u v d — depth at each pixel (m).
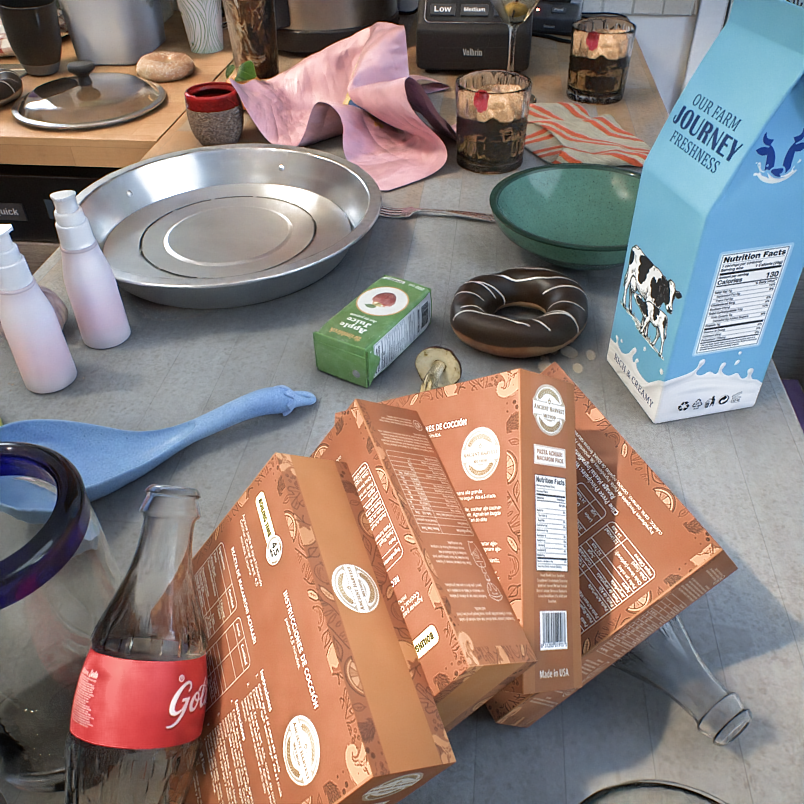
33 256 1.165
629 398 0.575
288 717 0.280
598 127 0.965
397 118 0.892
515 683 0.296
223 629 0.325
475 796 0.356
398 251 0.752
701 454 0.528
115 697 0.291
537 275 0.645
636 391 0.568
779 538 0.470
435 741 0.265
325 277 0.717
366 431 0.333
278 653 0.292
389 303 0.608
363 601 0.290
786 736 0.376
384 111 0.902
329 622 0.273
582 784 0.360
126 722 0.289
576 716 0.385
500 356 0.618
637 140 0.951
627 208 0.760
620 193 0.767
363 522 0.320
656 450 0.531
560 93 1.097
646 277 0.527
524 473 0.313
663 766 0.366
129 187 0.797
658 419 0.549
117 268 0.707
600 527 0.364
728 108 0.445
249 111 0.941
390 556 0.308
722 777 0.361
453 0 1.124
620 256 0.654
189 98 0.923
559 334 0.594
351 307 0.605
